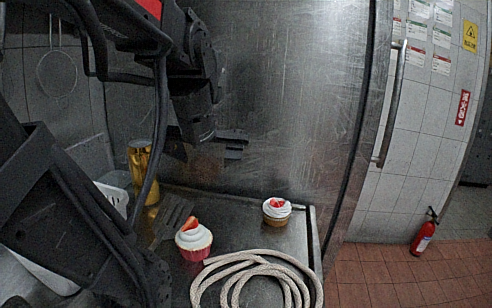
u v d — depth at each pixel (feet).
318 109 1.523
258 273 1.097
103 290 0.375
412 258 4.029
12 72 0.861
